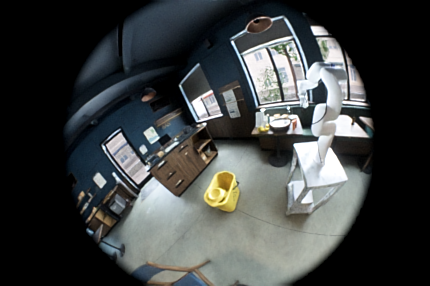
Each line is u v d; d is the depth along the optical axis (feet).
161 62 4.435
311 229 1.097
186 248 2.191
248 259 1.344
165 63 4.701
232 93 5.956
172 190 4.762
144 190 7.500
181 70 7.077
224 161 6.886
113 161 5.504
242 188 4.303
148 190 7.251
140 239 2.395
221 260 1.550
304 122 3.673
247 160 5.920
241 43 3.303
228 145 8.675
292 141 4.032
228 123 8.275
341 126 1.248
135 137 7.415
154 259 1.380
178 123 11.478
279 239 1.544
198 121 10.833
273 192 3.313
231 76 5.218
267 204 2.997
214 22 2.380
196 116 11.213
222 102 7.178
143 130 8.094
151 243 2.290
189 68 6.470
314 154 1.391
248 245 1.849
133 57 2.296
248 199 3.631
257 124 4.037
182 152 5.333
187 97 9.643
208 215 3.619
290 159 4.220
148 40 1.870
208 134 6.994
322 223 0.938
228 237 2.397
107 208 3.164
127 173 6.964
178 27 2.020
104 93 2.101
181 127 11.861
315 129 0.989
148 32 1.336
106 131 4.644
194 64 5.927
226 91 6.096
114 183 5.118
